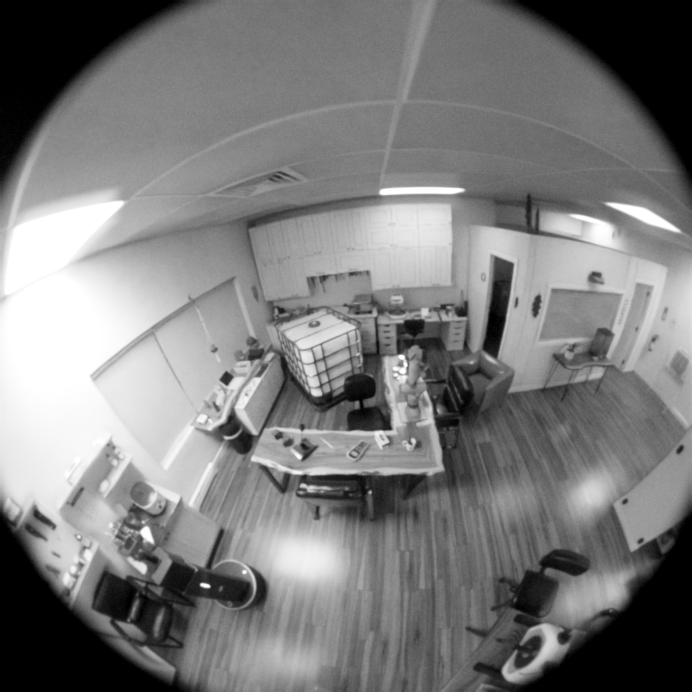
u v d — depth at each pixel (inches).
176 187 31.44
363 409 111.67
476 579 46.03
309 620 41.29
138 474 56.30
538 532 52.08
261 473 101.60
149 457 64.06
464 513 71.44
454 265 161.17
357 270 158.38
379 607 44.87
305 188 74.26
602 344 84.74
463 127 23.14
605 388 99.45
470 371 118.64
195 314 105.50
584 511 48.35
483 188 84.46
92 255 42.97
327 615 43.25
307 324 142.57
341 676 20.62
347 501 58.89
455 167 50.87
